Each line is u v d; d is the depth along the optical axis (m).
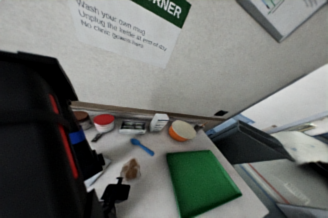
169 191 0.278
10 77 0.063
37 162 0.052
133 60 0.294
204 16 0.233
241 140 0.943
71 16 0.201
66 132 0.087
